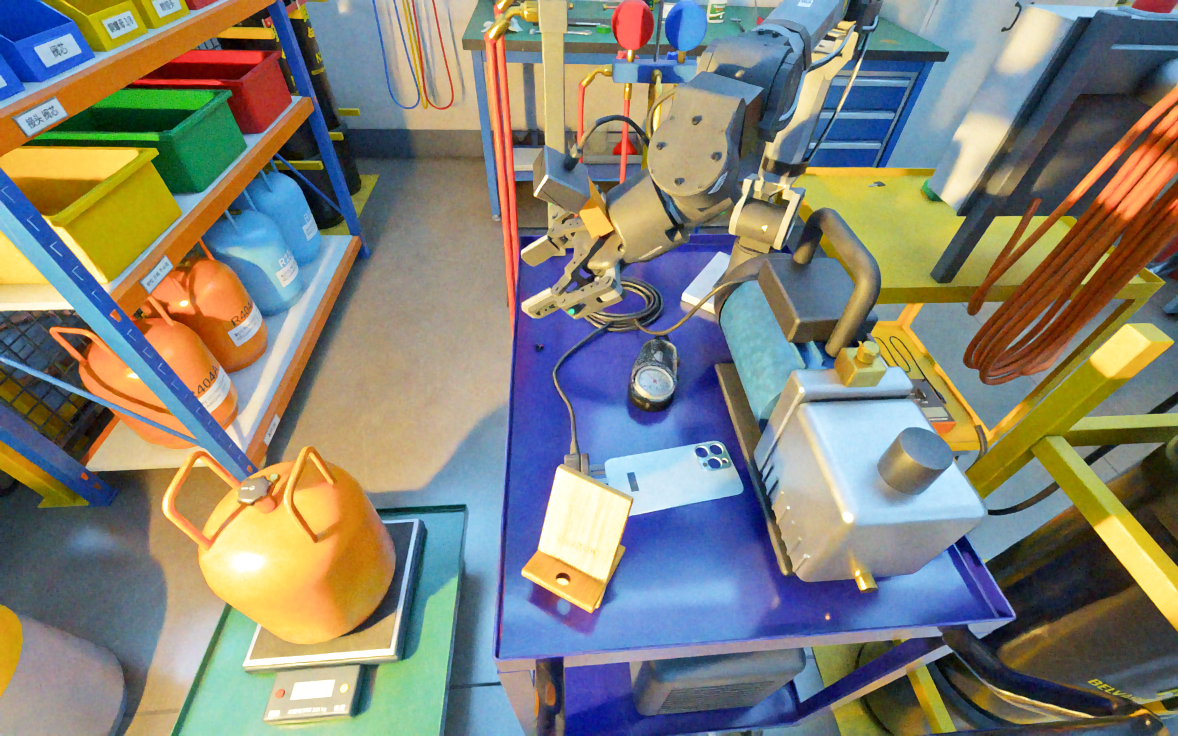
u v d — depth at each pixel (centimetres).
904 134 264.3
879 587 50.8
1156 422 62.8
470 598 122.6
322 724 88.3
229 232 153.6
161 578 122.9
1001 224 115.0
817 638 46.3
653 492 57.1
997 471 66.9
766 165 68.6
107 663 101.0
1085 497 56.0
